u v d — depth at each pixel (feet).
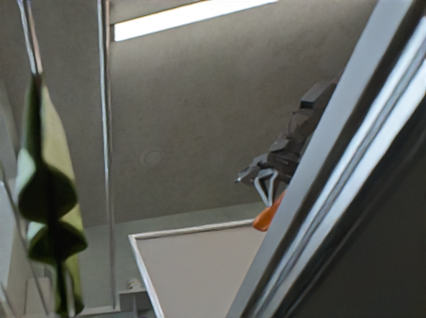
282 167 2.026
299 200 1.060
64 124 6.248
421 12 0.674
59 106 5.993
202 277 3.610
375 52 0.750
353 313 1.529
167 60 5.393
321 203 1.005
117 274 6.715
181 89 5.729
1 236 4.509
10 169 5.856
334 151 0.912
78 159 6.809
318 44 5.181
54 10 4.918
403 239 1.162
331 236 1.002
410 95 0.713
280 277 1.269
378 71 0.758
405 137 0.759
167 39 5.170
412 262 1.253
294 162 2.011
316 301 1.461
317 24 4.985
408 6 0.670
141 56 5.356
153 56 5.353
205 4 4.677
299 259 1.137
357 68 0.799
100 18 1.062
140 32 4.946
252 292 1.425
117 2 4.831
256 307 1.459
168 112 6.037
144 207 7.738
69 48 5.290
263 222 2.058
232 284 3.450
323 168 0.953
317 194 1.016
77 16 4.968
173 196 7.479
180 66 5.456
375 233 1.143
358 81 0.801
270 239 1.244
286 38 5.129
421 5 0.665
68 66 5.489
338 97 0.864
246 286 1.469
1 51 5.342
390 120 0.763
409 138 0.786
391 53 0.730
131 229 7.806
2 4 4.876
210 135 6.357
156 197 7.509
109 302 6.173
